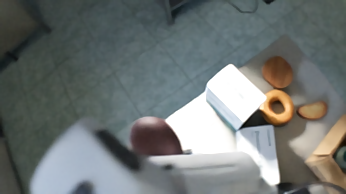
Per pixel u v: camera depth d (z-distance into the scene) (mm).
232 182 167
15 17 1498
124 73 1586
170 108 1445
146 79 1544
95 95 1554
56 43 1812
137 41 1675
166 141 254
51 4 2058
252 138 515
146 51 1629
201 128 607
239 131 529
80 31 1813
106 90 1556
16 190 1216
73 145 106
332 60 1403
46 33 1878
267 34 1554
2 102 1681
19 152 1471
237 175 175
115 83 1567
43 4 2093
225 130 596
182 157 226
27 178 1383
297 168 524
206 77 1490
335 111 560
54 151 108
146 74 1558
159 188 101
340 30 1488
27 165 1423
